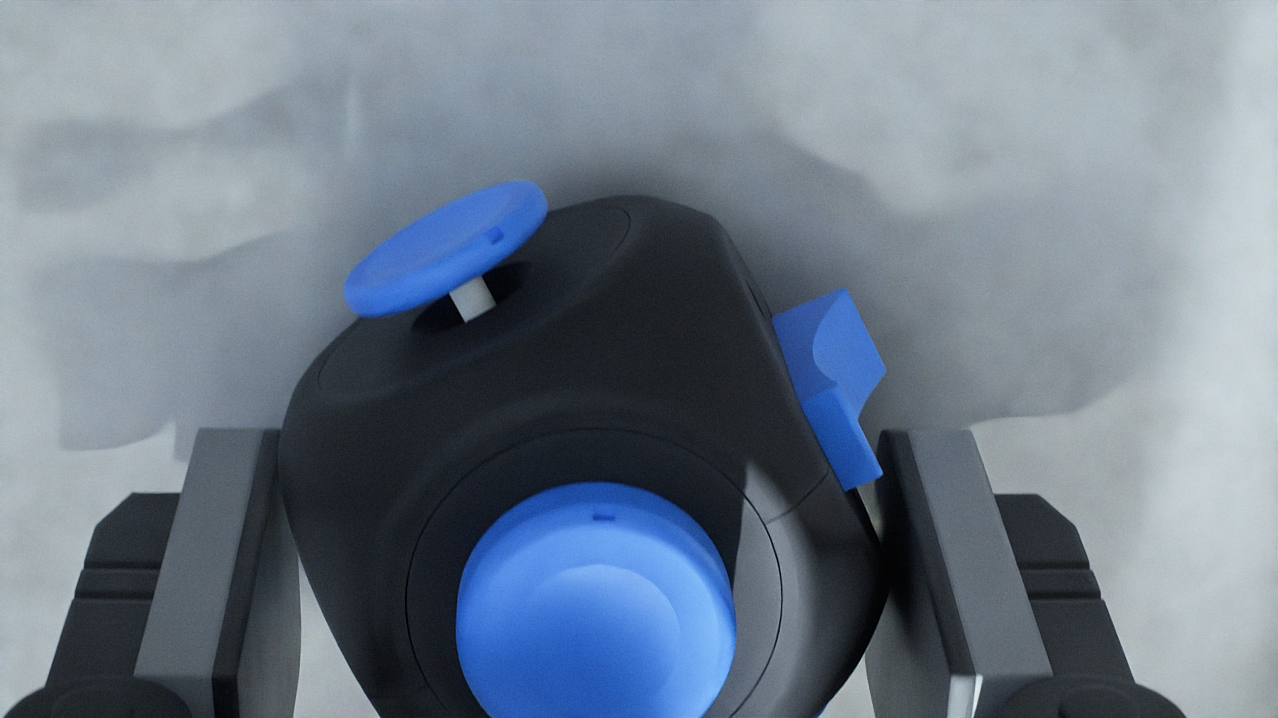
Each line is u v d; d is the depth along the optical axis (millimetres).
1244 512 204
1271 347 199
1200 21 189
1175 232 195
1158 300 197
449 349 164
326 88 188
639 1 187
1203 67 190
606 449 158
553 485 159
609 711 158
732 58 189
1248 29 190
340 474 163
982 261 195
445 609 161
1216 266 196
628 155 191
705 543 157
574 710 158
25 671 204
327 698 206
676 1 187
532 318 162
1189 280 196
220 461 175
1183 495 203
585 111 190
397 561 160
